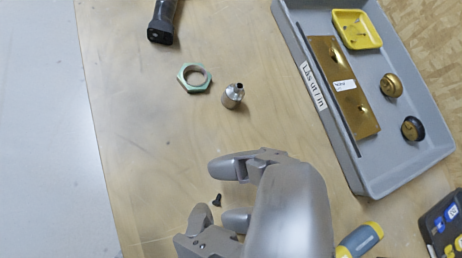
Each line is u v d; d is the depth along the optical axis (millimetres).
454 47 337
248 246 90
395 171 333
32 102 979
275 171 125
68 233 874
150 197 225
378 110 369
